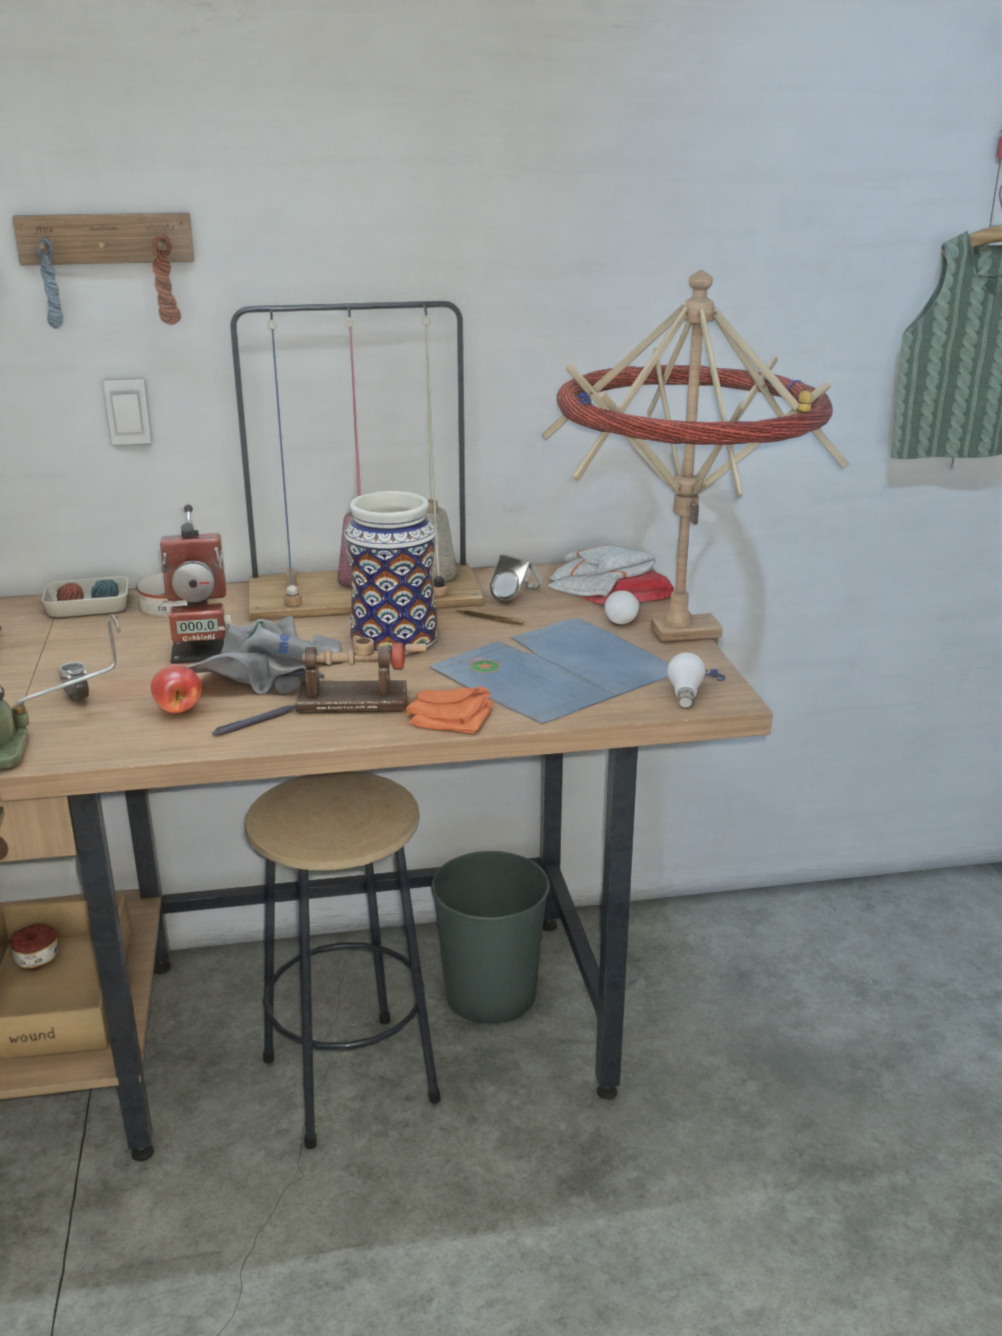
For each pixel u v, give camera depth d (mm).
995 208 2415
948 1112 2357
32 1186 2198
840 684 2810
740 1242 2093
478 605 2346
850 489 2612
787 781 2897
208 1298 1996
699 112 2246
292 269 2237
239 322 2259
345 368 2326
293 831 2124
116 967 2067
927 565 2721
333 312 2280
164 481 2355
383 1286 2016
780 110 2269
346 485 2420
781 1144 2286
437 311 2312
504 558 2362
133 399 2264
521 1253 2073
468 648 2171
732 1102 2379
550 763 2670
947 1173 2225
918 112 2314
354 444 2389
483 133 2198
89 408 2276
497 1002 2548
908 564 2712
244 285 2234
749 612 2692
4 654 2147
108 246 2152
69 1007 2312
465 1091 2405
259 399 2322
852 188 2351
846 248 2397
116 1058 2144
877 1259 2063
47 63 2038
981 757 2966
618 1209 2154
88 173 2115
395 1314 1970
